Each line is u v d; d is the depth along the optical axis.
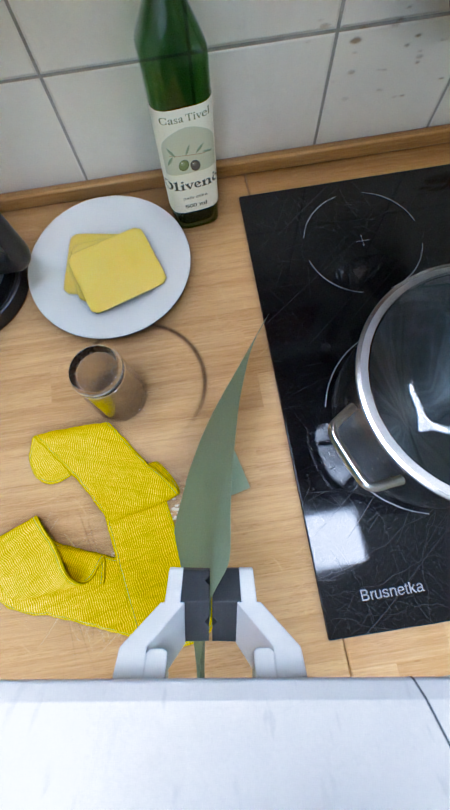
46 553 0.406
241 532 0.421
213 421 0.341
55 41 0.379
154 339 0.485
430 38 0.429
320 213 0.522
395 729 0.090
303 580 0.406
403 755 0.086
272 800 0.079
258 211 0.526
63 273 0.507
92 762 0.084
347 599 0.396
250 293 0.498
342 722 0.091
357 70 0.449
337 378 0.440
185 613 0.134
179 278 0.490
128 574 0.407
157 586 0.403
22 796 0.078
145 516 0.425
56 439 0.440
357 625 0.389
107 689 0.098
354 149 0.535
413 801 0.079
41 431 0.459
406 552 0.406
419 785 0.081
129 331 0.471
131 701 0.095
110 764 0.083
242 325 0.486
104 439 0.446
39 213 0.543
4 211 0.544
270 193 0.533
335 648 0.388
